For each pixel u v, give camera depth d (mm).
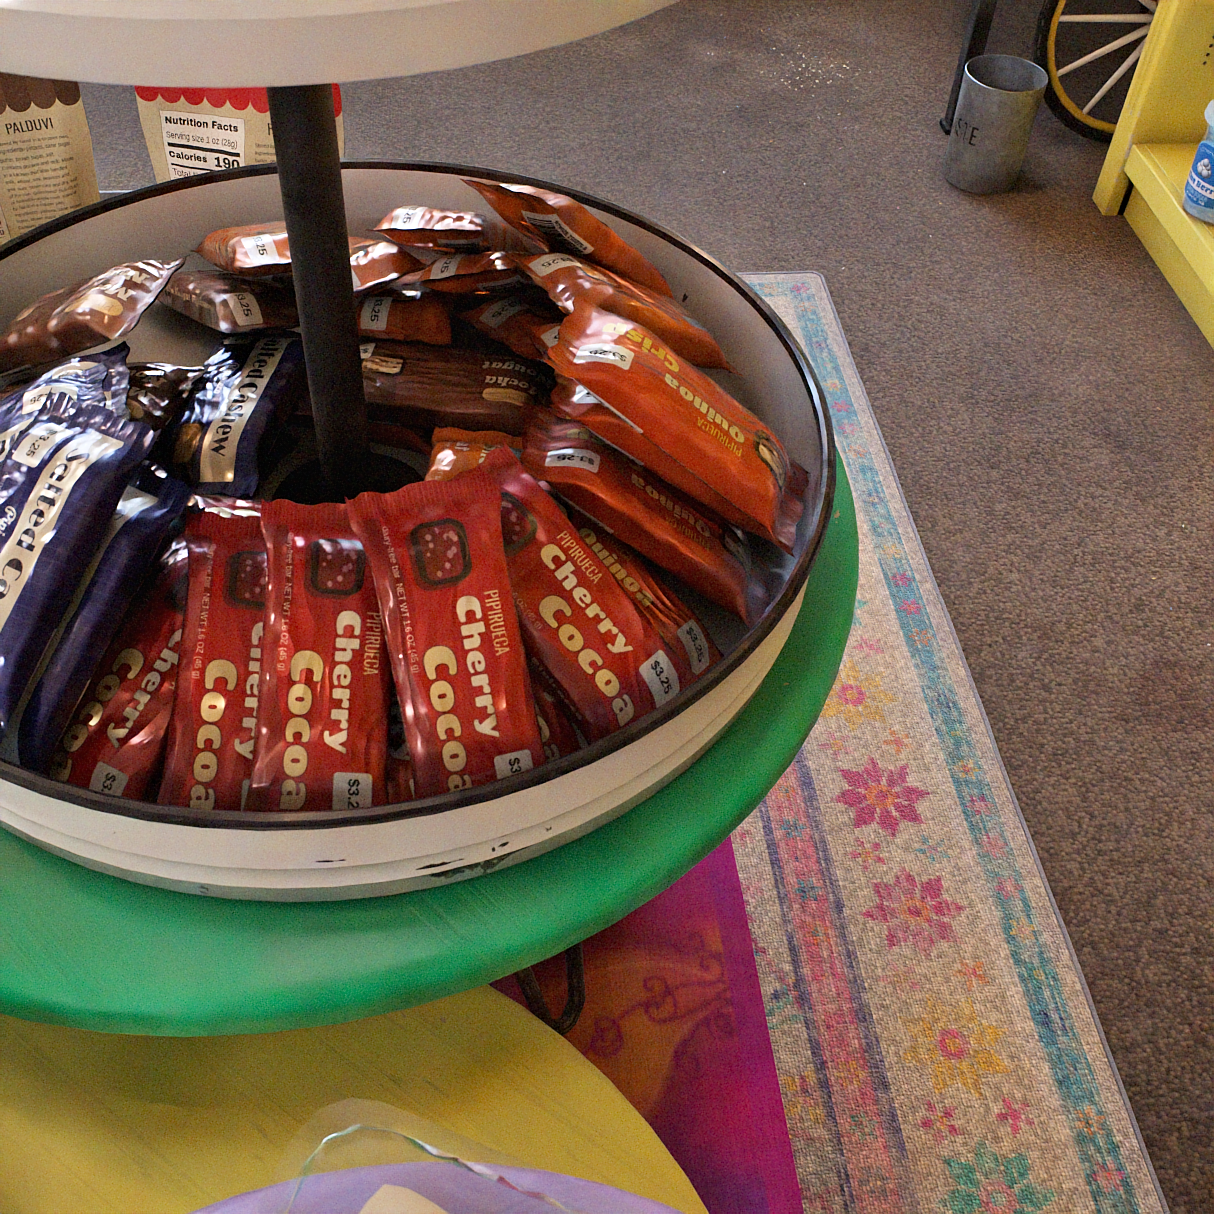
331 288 483
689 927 752
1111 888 1272
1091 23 2581
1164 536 1608
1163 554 1587
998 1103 1120
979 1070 1138
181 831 412
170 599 475
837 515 588
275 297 594
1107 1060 1150
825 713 1394
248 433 543
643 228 640
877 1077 1130
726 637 533
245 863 422
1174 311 1931
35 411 492
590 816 454
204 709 444
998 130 2048
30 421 490
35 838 446
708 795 485
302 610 439
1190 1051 1165
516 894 454
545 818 439
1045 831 1313
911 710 1402
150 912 443
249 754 444
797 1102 1113
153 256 659
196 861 423
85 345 550
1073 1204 1066
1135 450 1715
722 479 498
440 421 574
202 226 664
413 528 435
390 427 588
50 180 990
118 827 417
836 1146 1089
